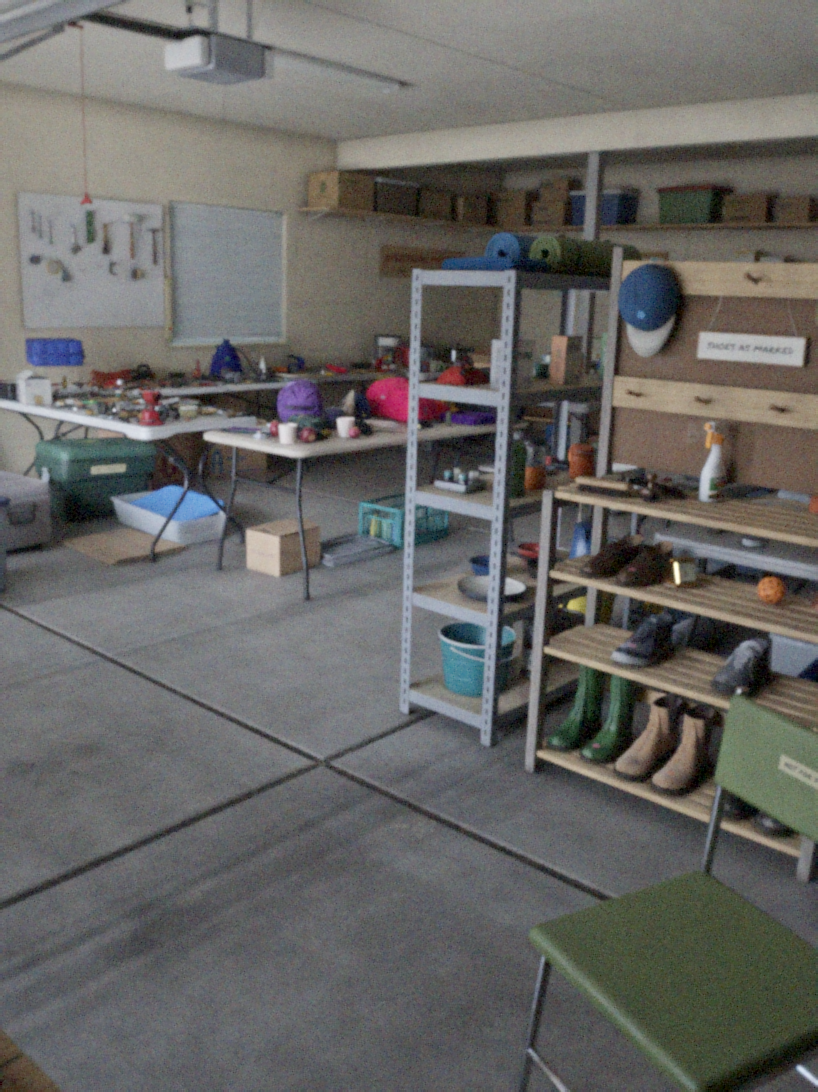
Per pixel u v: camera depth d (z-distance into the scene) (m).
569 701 3.588
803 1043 1.334
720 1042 1.324
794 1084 1.824
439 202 9.228
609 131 6.835
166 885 2.400
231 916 2.289
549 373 3.552
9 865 2.453
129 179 7.150
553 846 2.630
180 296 7.726
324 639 4.148
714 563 4.647
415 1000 2.032
